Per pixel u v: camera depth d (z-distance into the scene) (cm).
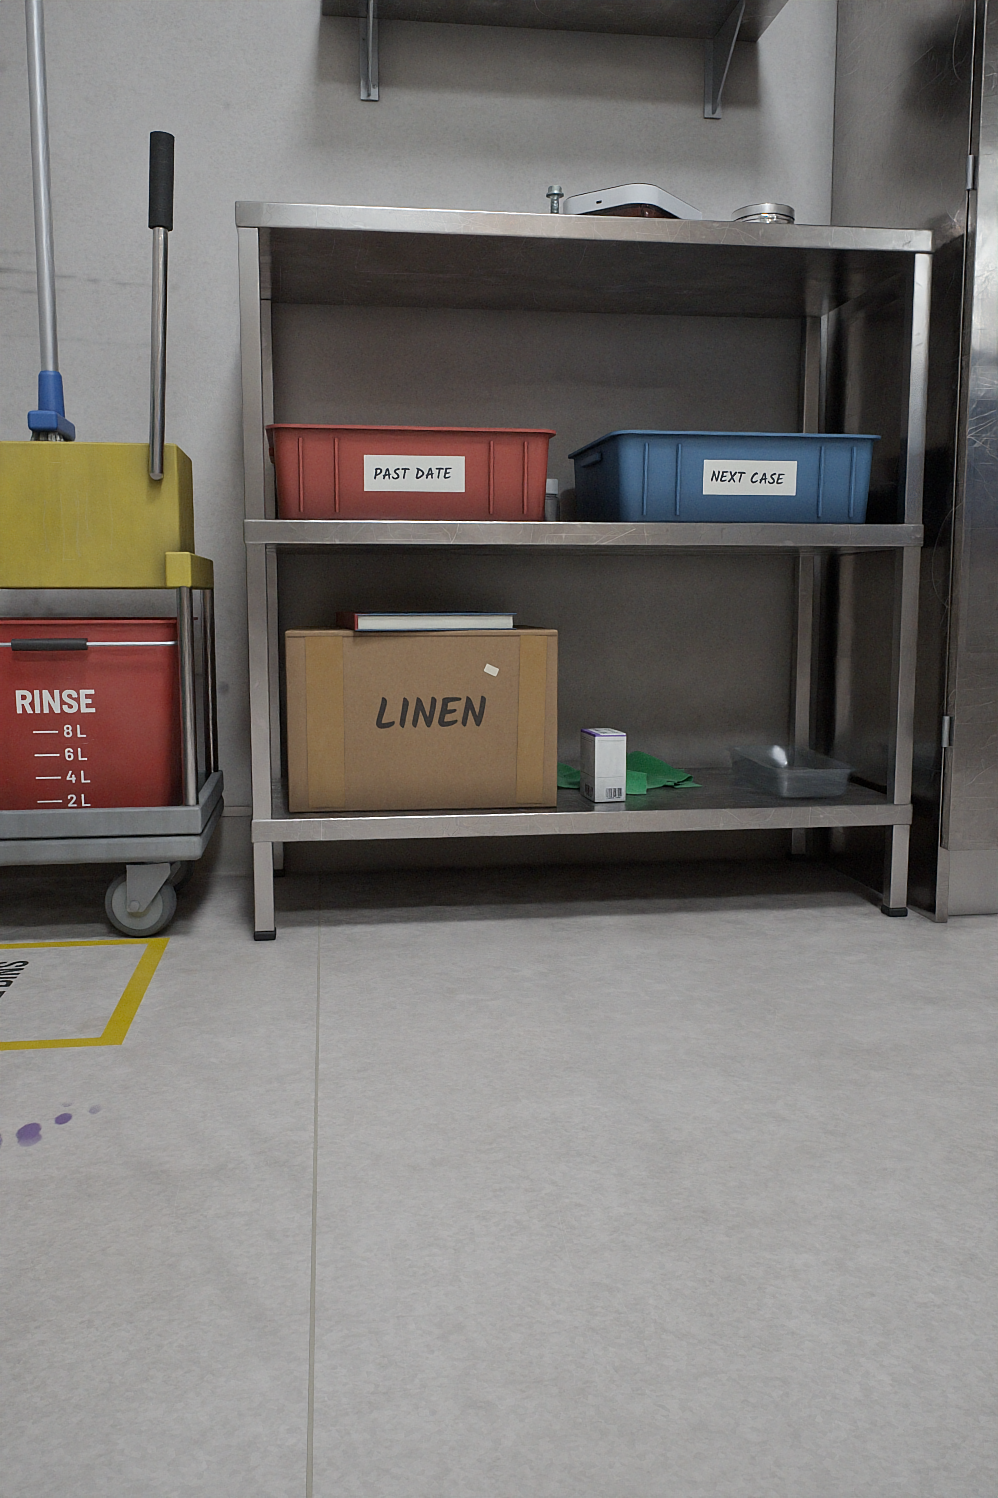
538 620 200.4
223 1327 75.1
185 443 189.7
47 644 153.2
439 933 163.3
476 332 193.7
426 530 156.2
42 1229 86.8
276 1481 62.0
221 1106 107.8
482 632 162.6
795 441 165.0
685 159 194.9
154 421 154.9
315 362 190.9
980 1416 66.9
